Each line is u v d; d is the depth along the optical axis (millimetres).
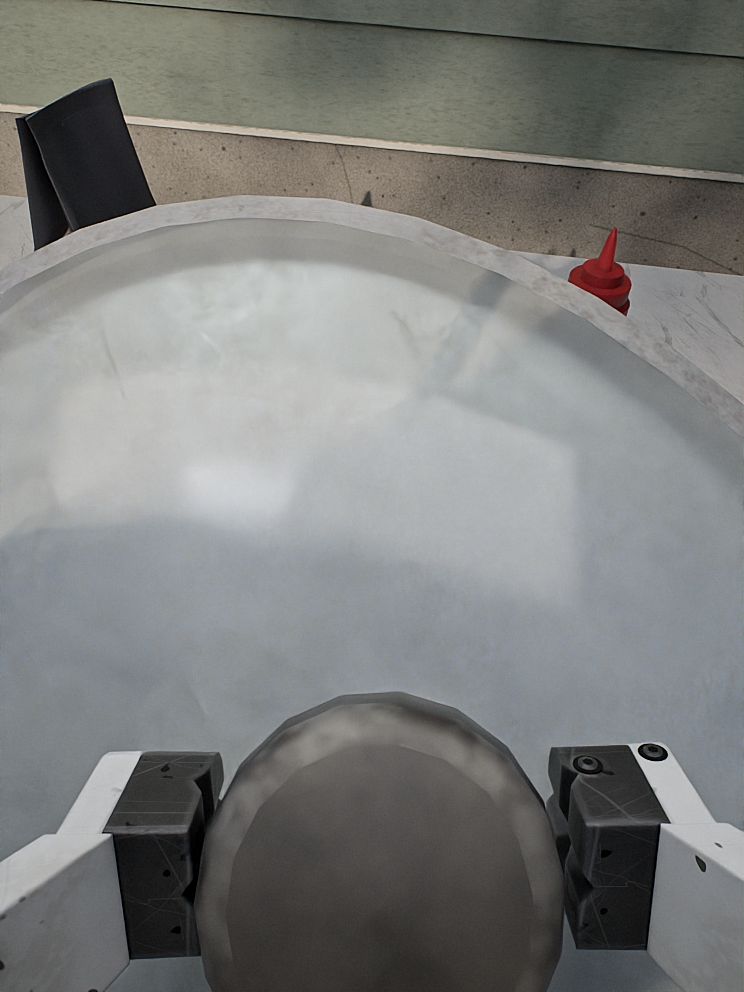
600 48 1012
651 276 919
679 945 80
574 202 1160
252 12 1022
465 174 1148
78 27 1065
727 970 75
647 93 1043
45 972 74
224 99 1109
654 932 83
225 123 1133
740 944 73
